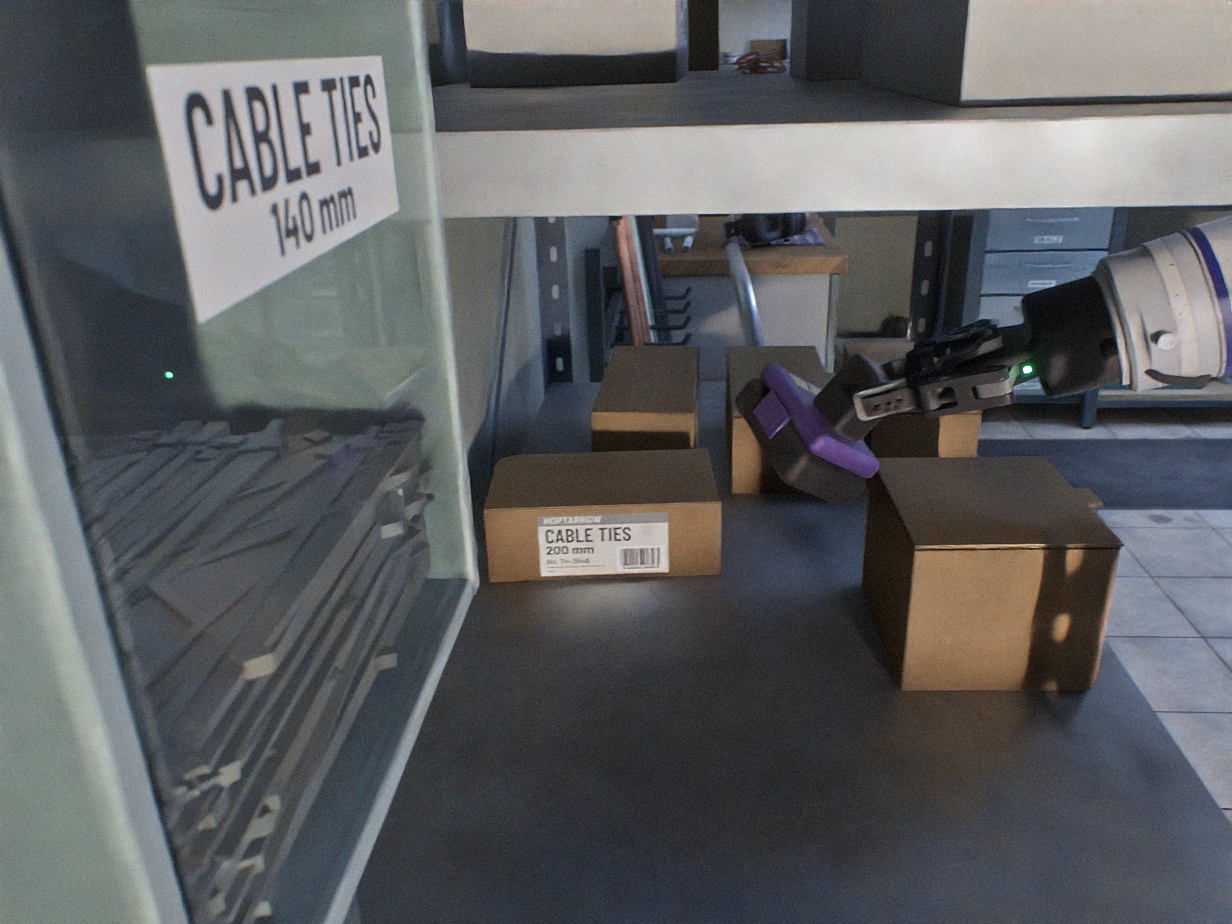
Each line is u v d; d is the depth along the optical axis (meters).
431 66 0.846
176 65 0.143
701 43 0.957
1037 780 0.614
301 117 0.188
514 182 0.352
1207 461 3.401
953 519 0.689
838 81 0.645
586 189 0.351
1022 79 0.378
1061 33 0.371
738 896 0.537
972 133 0.335
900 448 0.994
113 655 0.128
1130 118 0.330
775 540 0.917
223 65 0.157
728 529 0.940
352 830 0.226
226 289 0.158
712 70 0.967
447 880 0.553
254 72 0.168
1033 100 0.381
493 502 0.843
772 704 0.691
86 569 0.122
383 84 0.238
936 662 0.691
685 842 0.574
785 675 0.722
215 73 0.155
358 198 0.220
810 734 0.660
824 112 0.382
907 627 0.682
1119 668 0.719
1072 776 0.616
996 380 0.639
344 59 0.211
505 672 0.735
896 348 1.172
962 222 3.718
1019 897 0.531
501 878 0.553
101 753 0.127
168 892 0.142
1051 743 0.645
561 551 0.847
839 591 0.829
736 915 0.525
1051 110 0.359
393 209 0.246
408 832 0.588
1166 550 2.836
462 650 0.764
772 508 0.979
